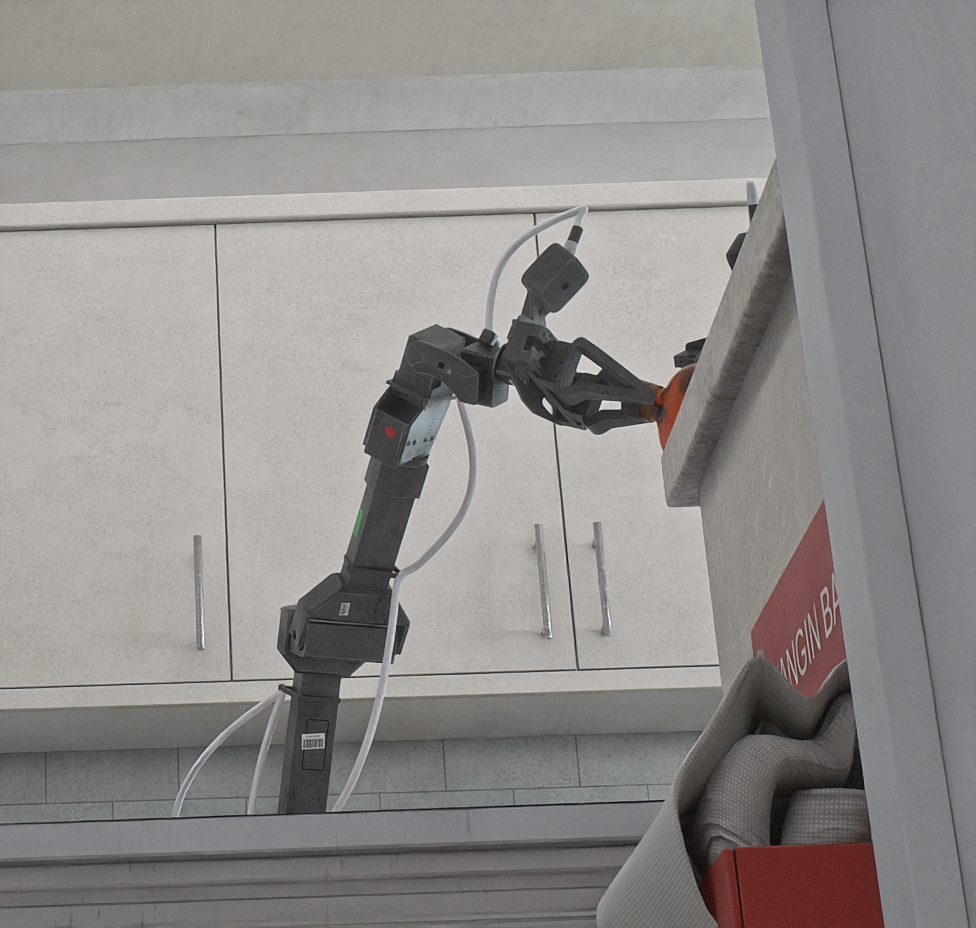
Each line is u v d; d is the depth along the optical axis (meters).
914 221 0.629
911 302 0.634
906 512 0.645
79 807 3.980
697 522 3.799
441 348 2.262
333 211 4.016
